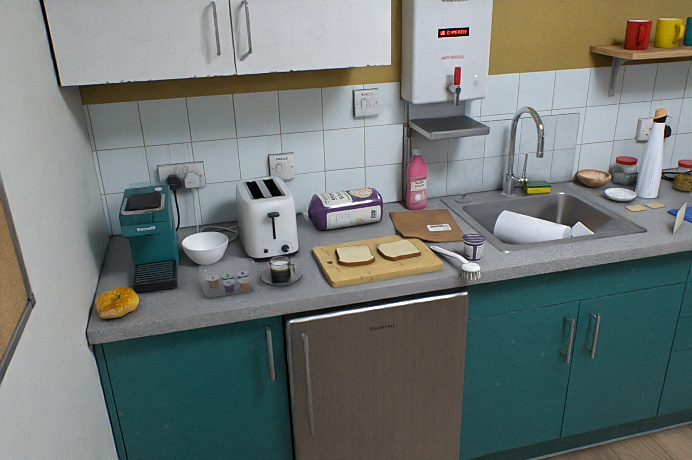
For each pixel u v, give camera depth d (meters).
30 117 1.268
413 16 1.930
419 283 1.721
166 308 1.613
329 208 2.018
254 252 1.838
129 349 1.610
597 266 1.921
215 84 1.965
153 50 1.585
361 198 2.054
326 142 2.133
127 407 1.675
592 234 1.974
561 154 2.403
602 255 1.857
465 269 1.705
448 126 2.072
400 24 2.046
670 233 1.972
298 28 1.658
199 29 1.594
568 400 2.121
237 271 1.800
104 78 1.580
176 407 1.716
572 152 2.413
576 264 1.844
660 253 1.916
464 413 2.015
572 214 2.324
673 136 2.513
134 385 1.655
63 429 1.215
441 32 1.966
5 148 1.077
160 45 1.584
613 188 2.305
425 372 1.852
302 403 1.776
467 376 1.956
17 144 1.151
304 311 1.703
